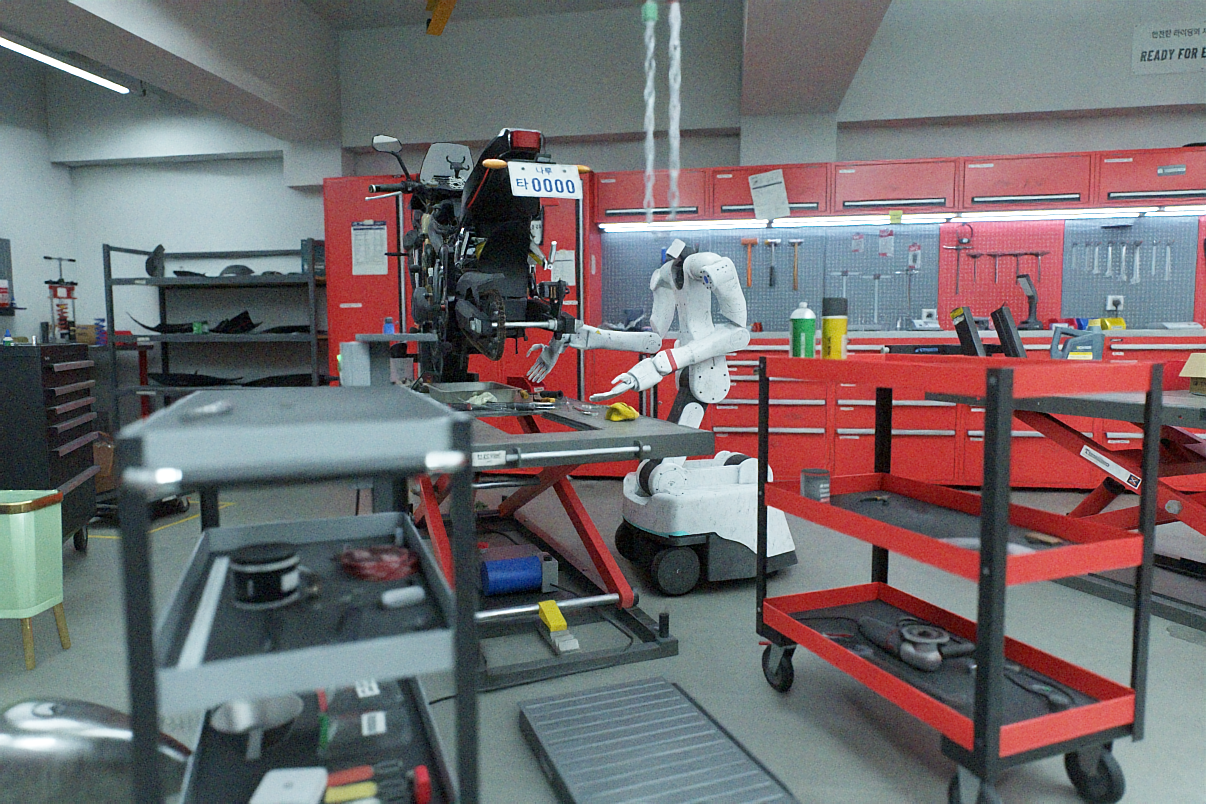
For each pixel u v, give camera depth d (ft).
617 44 16.732
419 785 4.142
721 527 9.385
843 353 6.562
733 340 9.454
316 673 3.262
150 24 12.011
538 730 5.948
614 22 16.705
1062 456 14.999
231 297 19.478
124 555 2.965
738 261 17.199
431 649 3.428
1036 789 5.388
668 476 9.723
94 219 19.965
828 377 5.851
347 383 5.841
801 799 5.289
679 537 9.205
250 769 4.523
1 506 7.205
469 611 3.463
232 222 19.306
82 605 9.184
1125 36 15.060
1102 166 15.016
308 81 16.532
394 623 3.981
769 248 17.062
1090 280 16.080
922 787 5.420
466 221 8.940
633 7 16.614
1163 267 15.761
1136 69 15.058
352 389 5.222
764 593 6.907
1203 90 14.907
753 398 17.341
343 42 17.785
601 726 6.003
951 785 4.984
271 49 15.188
